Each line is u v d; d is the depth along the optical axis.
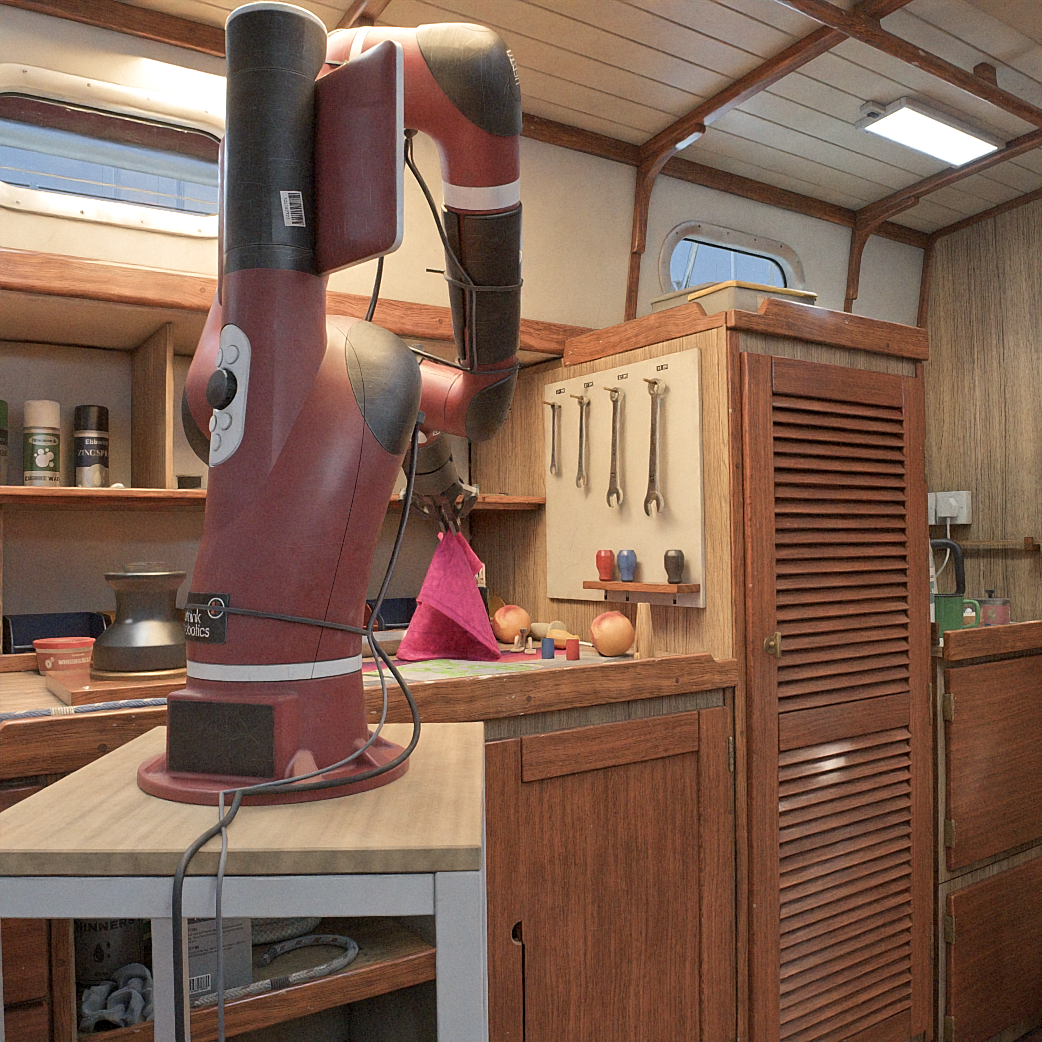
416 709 0.729
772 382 1.564
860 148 2.013
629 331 1.724
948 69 1.614
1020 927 1.943
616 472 1.697
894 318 2.489
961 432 2.440
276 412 0.720
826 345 1.667
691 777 1.441
